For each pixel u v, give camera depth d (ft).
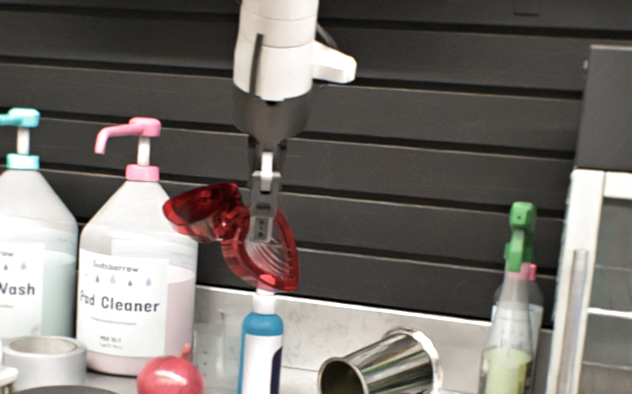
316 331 4.609
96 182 4.885
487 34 4.249
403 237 4.479
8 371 3.890
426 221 4.438
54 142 4.920
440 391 4.454
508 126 4.275
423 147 4.439
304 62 3.078
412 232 4.463
